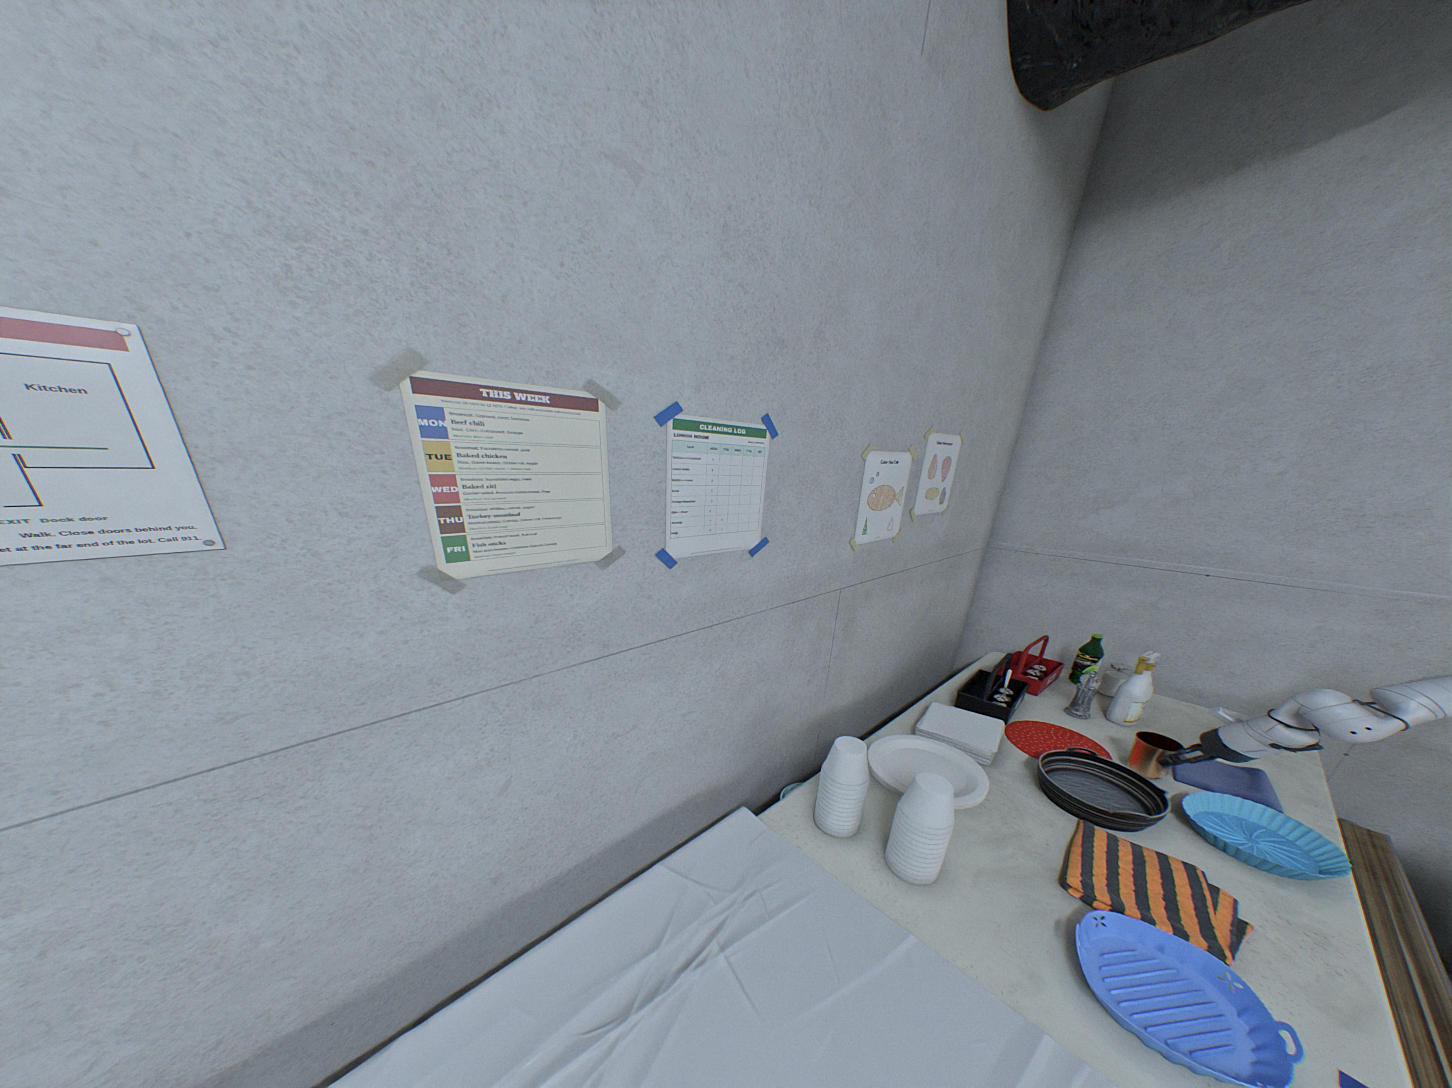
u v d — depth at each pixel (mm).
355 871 547
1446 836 1137
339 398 409
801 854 794
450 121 401
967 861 789
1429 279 982
